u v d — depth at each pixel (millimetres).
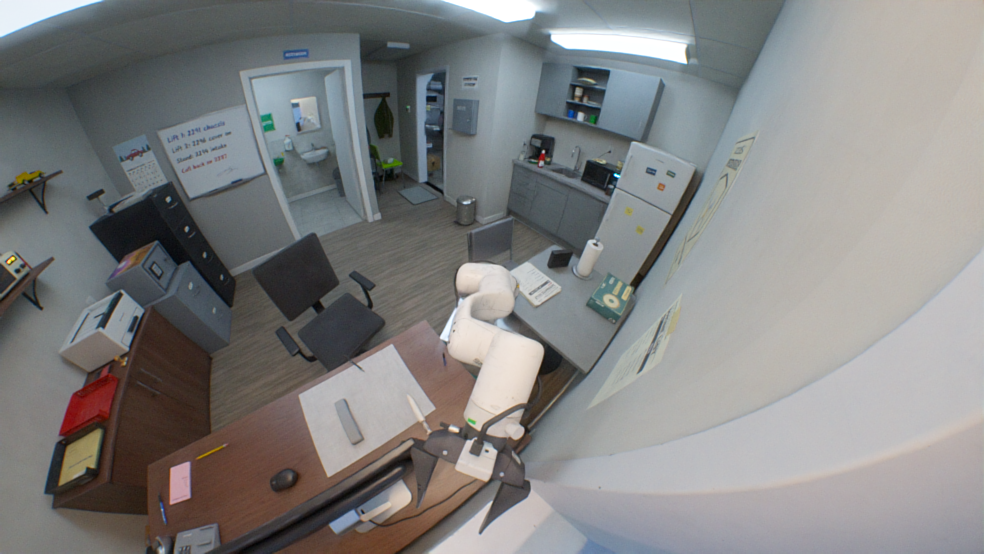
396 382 767
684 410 133
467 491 509
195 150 1013
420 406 712
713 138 1487
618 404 293
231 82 981
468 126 2443
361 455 535
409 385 767
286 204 1974
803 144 118
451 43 2118
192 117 872
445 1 998
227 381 1007
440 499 479
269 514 295
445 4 1045
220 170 1274
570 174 2784
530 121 2619
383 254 2432
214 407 832
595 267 2471
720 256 276
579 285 1323
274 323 1508
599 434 258
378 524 348
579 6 881
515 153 2789
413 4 1015
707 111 1418
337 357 1036
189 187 1095
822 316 55
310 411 597
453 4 1047
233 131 1209
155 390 451
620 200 1954
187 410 606
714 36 646
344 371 753
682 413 133
